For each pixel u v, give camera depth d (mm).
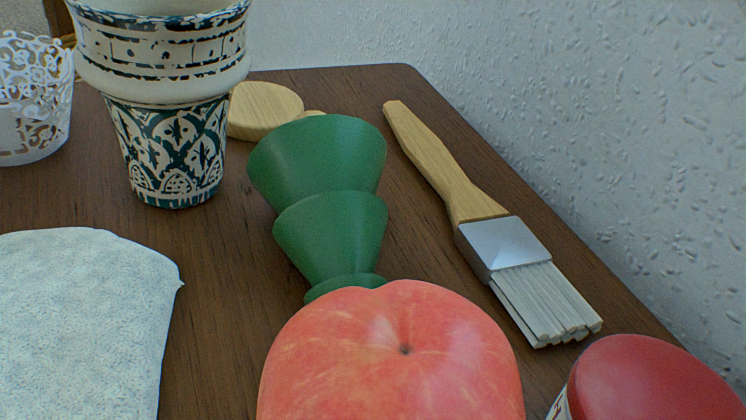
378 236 256
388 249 294
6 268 245
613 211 335
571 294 271
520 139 403
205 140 271
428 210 324
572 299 268
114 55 225
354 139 263
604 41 322
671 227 300
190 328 239
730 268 273
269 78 419
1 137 285
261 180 272
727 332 279
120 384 198
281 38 904
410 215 318
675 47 282
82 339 213
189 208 297
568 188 367
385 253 291
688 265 294
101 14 212
